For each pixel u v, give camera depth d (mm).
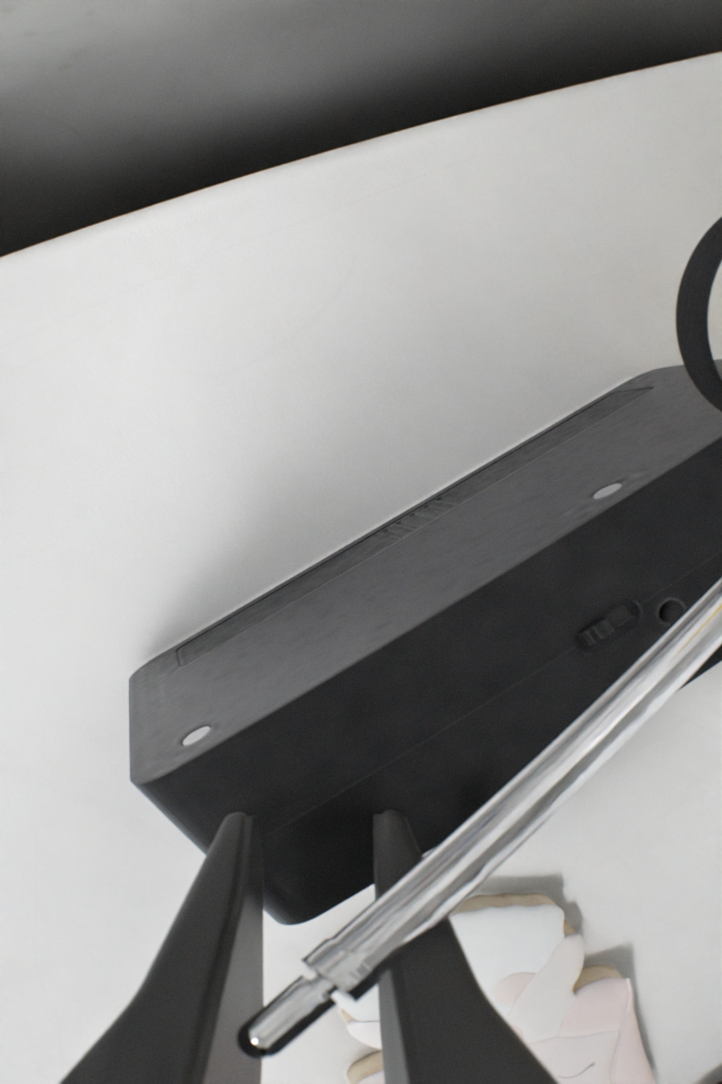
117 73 197
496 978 186
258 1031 69
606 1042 194
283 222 170
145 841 175
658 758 198
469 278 178
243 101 249
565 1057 192
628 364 187
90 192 284
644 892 202
